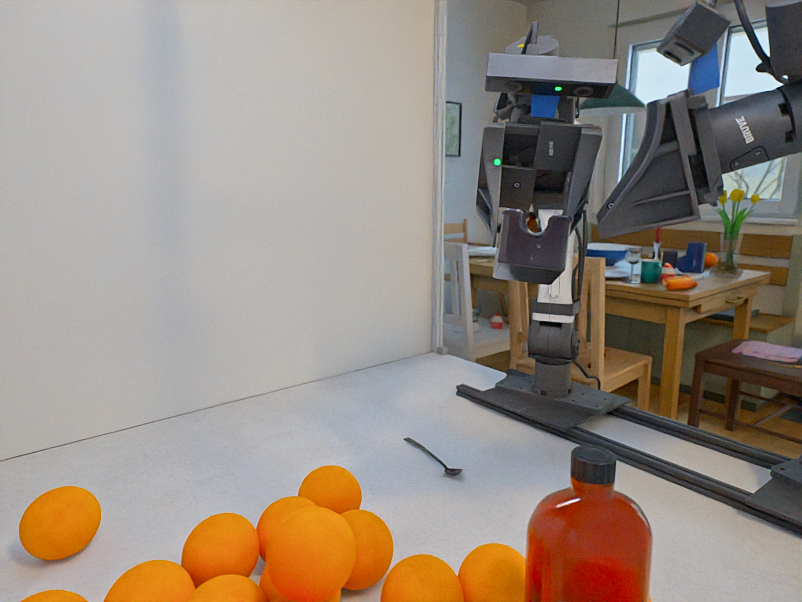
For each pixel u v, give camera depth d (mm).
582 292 2151
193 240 1011
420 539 685
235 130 1029
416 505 755
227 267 1057
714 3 495
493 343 2746
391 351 1339
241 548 582
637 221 507
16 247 854
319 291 1190
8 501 774
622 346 3547
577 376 2255
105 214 919
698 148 496
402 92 1247
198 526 597
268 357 1139
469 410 1062
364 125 1198
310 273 1170
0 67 813
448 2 3738
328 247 1187
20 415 890
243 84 1026
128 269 952
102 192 912
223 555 572
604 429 985
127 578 516
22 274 863
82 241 905
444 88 1294
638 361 2424
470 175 4107
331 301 1212
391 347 1337
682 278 2410
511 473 837
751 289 2722
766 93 480
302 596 474
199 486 804
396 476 828
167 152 963
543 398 1032
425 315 1390
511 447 917
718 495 770
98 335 939
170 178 972
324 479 679
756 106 475
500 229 563
